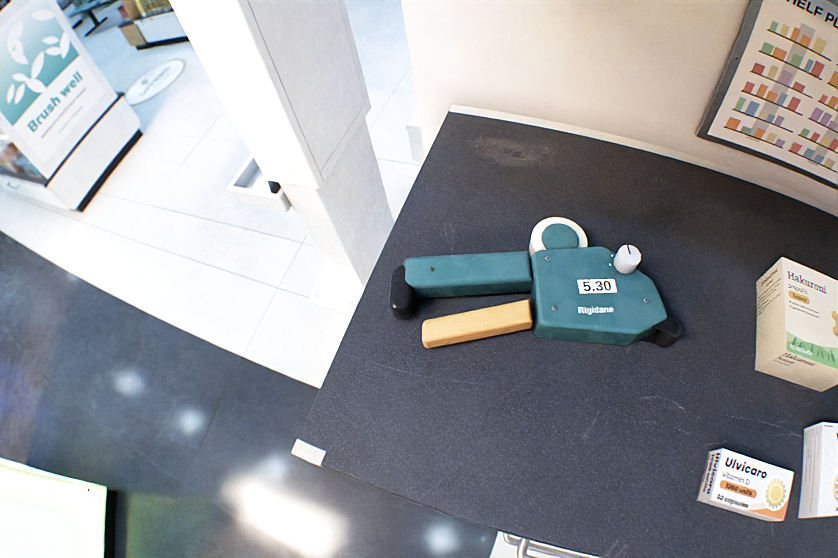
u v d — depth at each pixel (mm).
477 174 452
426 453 316
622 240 389
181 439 1241
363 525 1063
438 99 511
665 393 311
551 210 416
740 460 251
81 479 1184
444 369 349
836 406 266
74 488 962
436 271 360
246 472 1169
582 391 324
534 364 341
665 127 413
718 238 375
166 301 1532
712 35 295
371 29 2388
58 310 1605
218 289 1524
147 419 1288
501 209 424
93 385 1380
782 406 282
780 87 290
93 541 965
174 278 1584
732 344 320
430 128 563
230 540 1064
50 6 1256
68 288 1663
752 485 239
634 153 444
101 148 1919
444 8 391
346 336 376
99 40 3663
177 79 2498
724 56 306
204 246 1645
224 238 1650
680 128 404
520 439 312
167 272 1606
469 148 474
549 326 324
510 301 372
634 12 316
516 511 285
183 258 1631
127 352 1437
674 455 285
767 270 348
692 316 340
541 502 286
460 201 436
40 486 825
